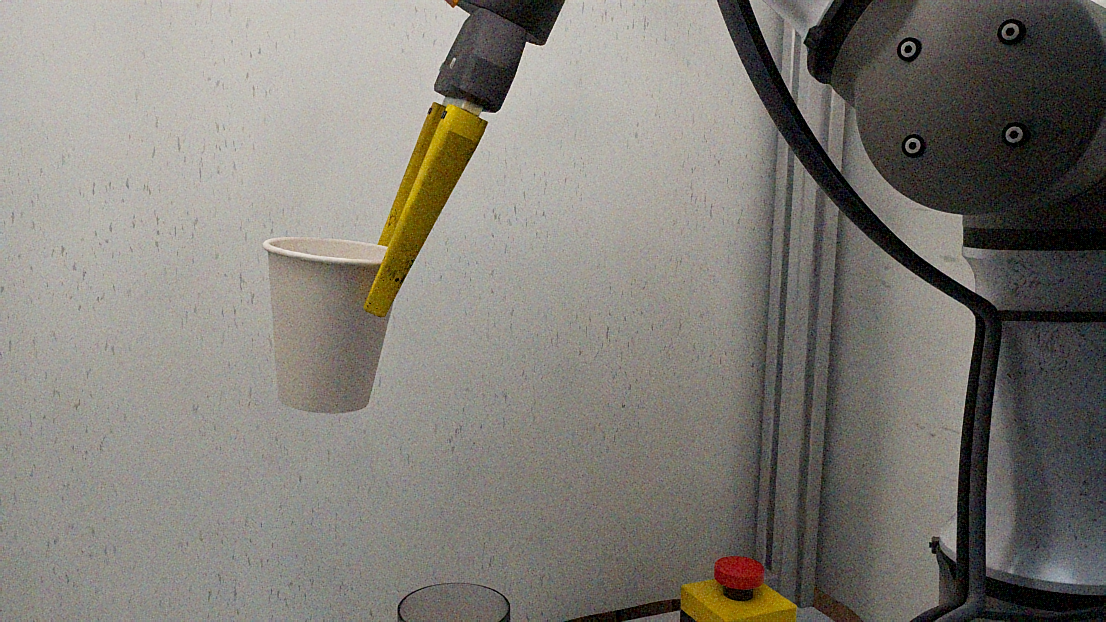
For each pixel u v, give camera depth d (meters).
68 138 0.666
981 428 0.382
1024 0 0.291
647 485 0.900
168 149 0.691
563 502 0.864
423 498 0.808
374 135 0.752
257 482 0.743
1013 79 0.290
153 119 0.687
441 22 0.753
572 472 0.865
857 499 0.900
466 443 0.813
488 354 0.807
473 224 0.787
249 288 0.721
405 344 0.783
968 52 0.296
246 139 0.706
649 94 0.839
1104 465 0.382
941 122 0.303
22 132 0.649
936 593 0.794
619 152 0.838
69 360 0.683
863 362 0.882
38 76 0.650
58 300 0.674
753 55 0.333
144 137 0.688
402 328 0.780
